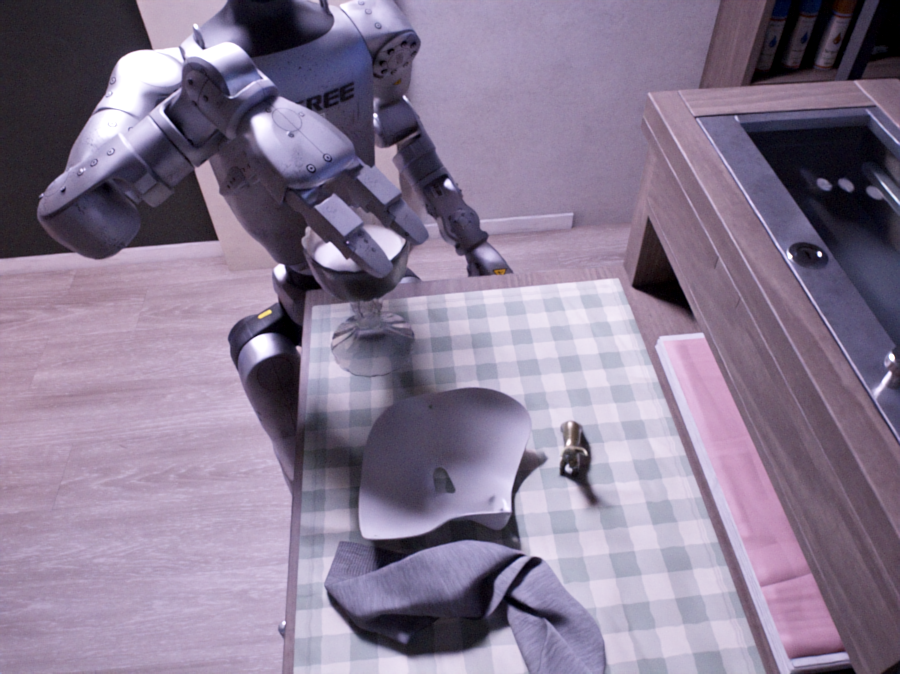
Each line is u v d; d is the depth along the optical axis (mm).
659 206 668
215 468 1691
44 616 1451
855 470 386
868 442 392
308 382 711
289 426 1074
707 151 591
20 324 2036
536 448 652
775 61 1783
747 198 548
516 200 2185
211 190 1941
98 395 1850
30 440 1756
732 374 542
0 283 2159
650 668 518
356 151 843
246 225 857
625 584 562
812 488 440
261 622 1438
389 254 641
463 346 739
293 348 1035
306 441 662
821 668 503
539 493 620
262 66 729
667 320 760
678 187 607
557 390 697
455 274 2141
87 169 580
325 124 590
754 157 585
